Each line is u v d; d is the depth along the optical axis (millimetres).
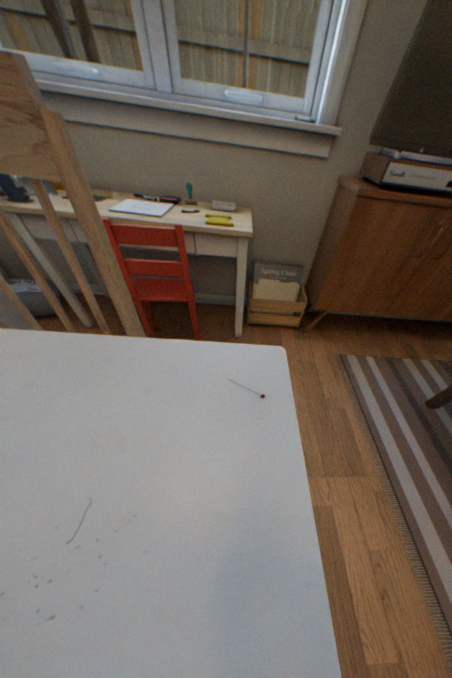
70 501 112
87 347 181
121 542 104
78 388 155
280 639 89
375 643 632
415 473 962
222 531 110
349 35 760
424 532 820
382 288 1225
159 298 1030
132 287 969
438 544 800
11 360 165
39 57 824
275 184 1096
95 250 294
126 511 112
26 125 210
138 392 158
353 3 714
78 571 96
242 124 925
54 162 230
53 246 1327
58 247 1332
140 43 802
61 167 232
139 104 863
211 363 183
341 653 613
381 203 902
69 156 227
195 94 898
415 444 1055
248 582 99
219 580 99
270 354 197
